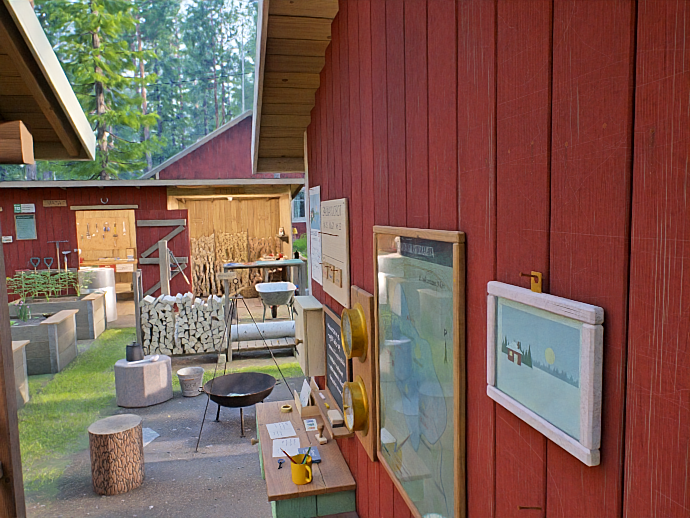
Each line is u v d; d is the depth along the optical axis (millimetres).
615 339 515
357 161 1501
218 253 11520
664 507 464
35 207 9074
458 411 853
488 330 733
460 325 840
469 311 831
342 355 1780
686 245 430
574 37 554
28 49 1997
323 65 2110
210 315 6246
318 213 2166
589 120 537
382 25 1211
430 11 931
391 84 1166
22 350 5059
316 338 2159
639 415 488
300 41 1957
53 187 9108
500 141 713
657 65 450
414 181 1049
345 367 1740
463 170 829
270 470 1804
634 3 475
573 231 570
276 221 12062
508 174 697
